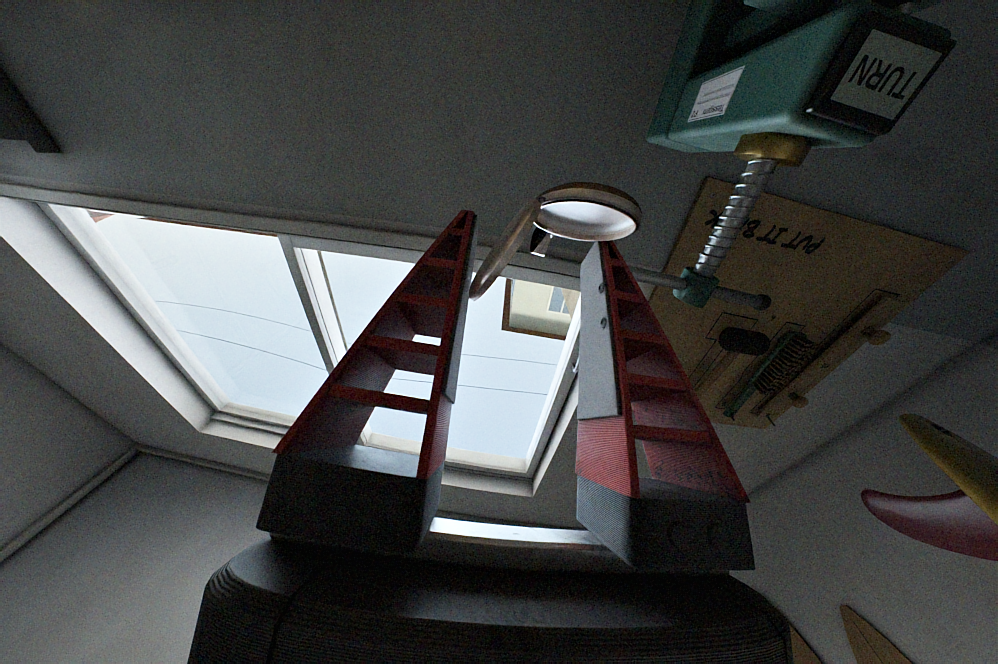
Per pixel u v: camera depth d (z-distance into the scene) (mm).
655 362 66
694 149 257
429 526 52
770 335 573
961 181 368
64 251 690
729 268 491
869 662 636
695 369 654
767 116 137
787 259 467
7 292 707
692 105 205
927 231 417
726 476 50
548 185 450
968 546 414
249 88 385
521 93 375
